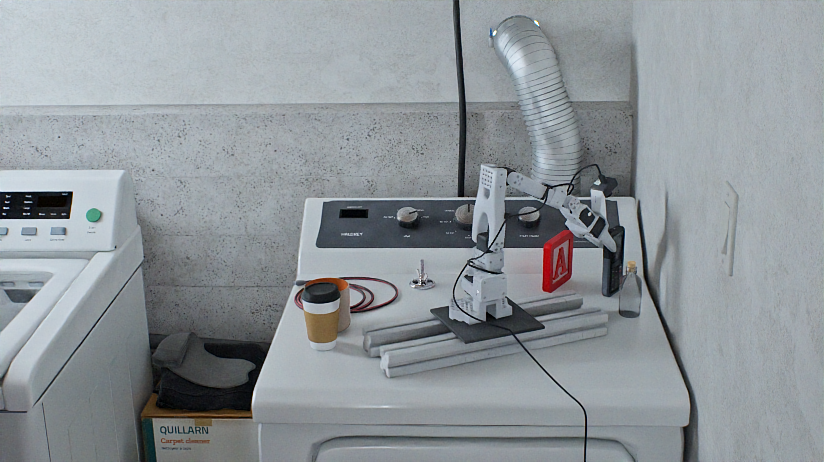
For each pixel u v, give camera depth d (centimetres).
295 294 220.5
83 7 254.5
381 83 256.7
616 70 253.0
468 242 231.9
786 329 128.3
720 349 162.2
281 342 200.0
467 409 180.5
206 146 255.0
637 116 242.2
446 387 182.8
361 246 232.4
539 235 232.4
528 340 194.9
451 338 191.1
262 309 267.1
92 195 234.8
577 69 253.4
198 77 258.4
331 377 186.9
